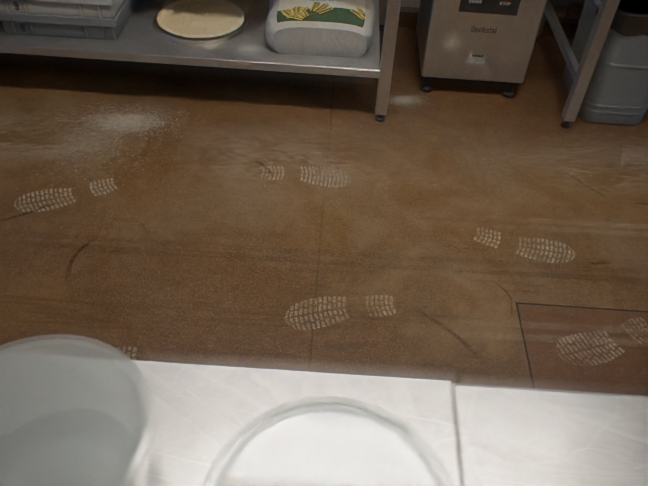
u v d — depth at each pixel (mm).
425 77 2485
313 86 2395
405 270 1746
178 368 441
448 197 1976
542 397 439
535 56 2653
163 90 2322
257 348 1538
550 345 1590
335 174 2028
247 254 1758
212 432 408
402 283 1712
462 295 1692
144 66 2434
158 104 2257
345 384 439
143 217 1842
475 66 2307
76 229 1793
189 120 2197
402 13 2750
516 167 2104
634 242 1875
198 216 1857
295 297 1658
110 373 435
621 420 430
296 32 2102
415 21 2773
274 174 2012
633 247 1859
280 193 1948
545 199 1994
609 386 1513
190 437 405
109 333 1547
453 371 1520
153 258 1730
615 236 1889
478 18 2180
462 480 395
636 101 2242
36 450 394
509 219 1918
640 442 419
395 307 1651
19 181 1926
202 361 1504
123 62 2447
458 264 1773
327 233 1834
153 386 430
